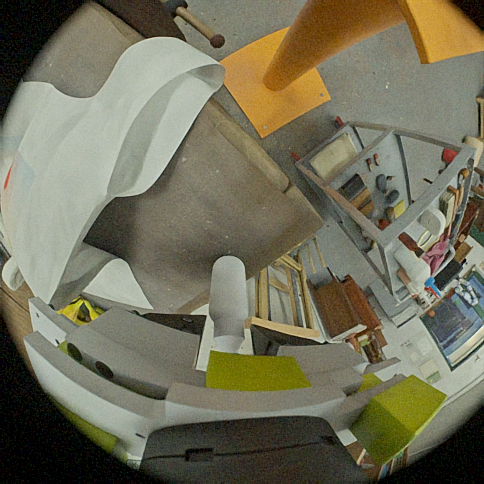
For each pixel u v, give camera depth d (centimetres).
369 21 10.2
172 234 12.6
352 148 83.2
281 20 48.0
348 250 162.5
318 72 68.7
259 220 13.4
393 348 173.0
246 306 11.3
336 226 138.1
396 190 67.2
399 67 64.1
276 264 145.6
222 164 10.3
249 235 14.1
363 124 65.6
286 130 87.3
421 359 127.4
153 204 10.7
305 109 80.3
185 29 43.0
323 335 125.3
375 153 55.7
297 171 103.4
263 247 15.1
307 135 90.7
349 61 64.4
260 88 70.5
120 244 12.1
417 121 89.6
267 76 58.1
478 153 85.9
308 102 78.0
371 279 224.6
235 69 62.3
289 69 40.0
